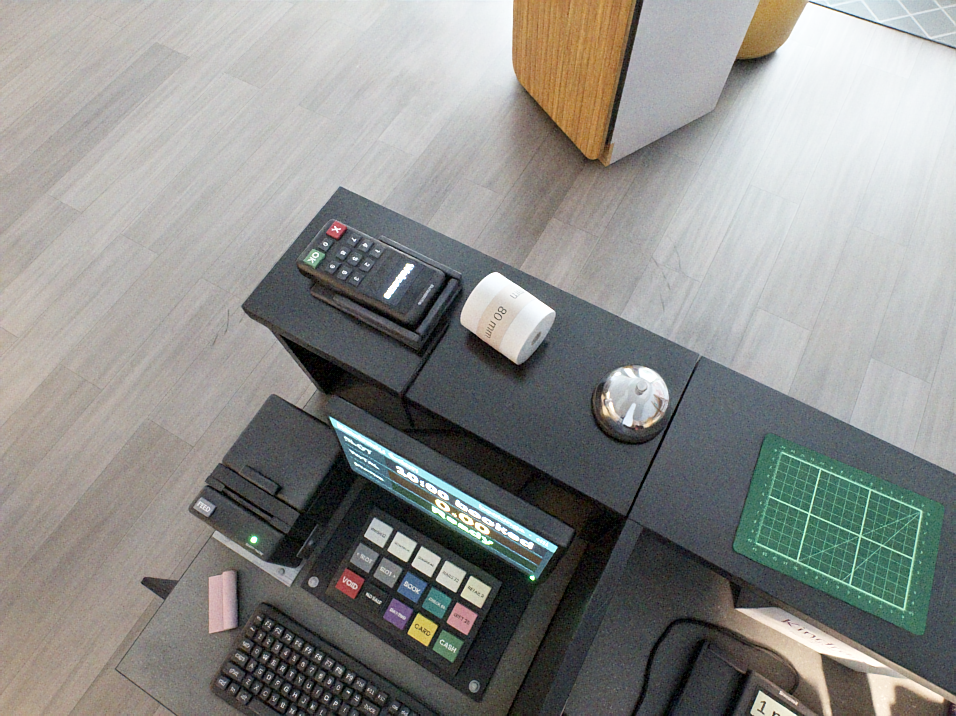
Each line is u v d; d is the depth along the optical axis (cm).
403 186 209.0
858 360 179.4
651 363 66.5
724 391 65.0
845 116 219.1
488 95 226.2
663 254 195.8
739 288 190.2
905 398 174.2
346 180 210.5
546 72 204.5
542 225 201.3
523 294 63.0
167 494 166.1
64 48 240.3
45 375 181.5
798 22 239.9
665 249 196.6
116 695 146.1
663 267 193.8
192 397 177.8
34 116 225.4
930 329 183.2
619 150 207.0
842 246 196.0
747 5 180.4
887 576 56.8
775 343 182.1
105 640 151.2
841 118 218.8
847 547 57.9
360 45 238.4
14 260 198.8
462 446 94.7
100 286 194.2
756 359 180.0
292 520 77.8
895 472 61.1
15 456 171.2
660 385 60.9
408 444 64.9
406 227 74.6
